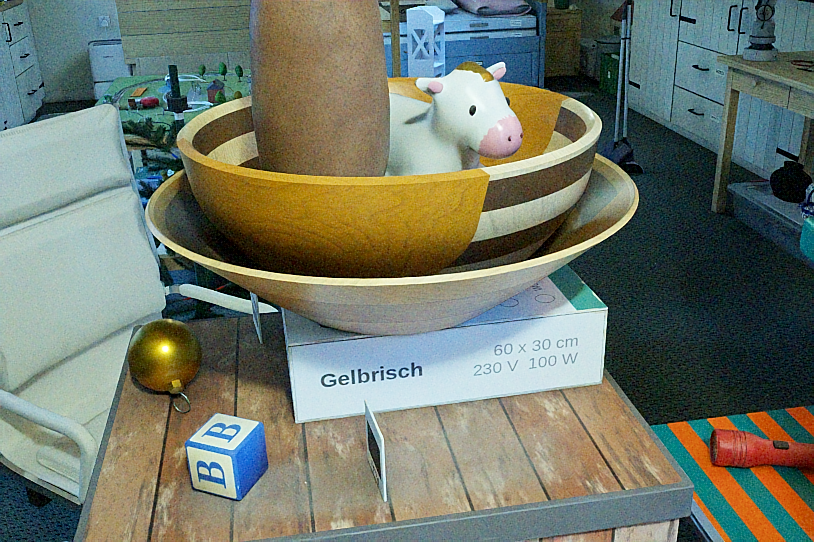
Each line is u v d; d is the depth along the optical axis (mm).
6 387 1574
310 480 579
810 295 3213
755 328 2984
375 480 576
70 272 1653
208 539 527
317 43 530
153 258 1827
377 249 523
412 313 552
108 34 6910
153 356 658
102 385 1822
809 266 3462
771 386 2630
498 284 526
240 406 668
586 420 634
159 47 4317
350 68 542
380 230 514
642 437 612
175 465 599
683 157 4960
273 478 582
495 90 592
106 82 6722
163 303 1869
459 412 650
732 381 2665
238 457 547
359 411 649
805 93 3301
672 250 3666
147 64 4277
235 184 533
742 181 4513
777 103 3491
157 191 663
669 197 4310
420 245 523
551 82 7112
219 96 3148
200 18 4295
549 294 678
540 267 521
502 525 545
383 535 533
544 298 672
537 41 6578
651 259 3582
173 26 4289
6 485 2292
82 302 1677
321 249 531
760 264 3497
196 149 634
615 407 649
